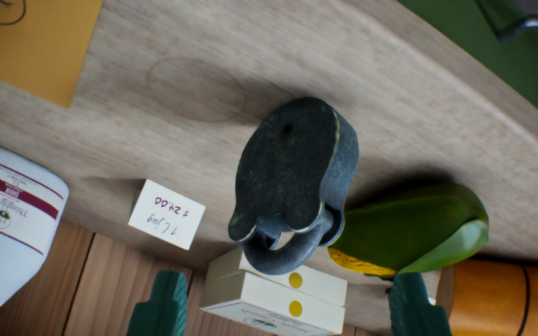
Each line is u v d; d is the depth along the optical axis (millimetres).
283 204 285
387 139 341
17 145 464
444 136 324
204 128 375
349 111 323
